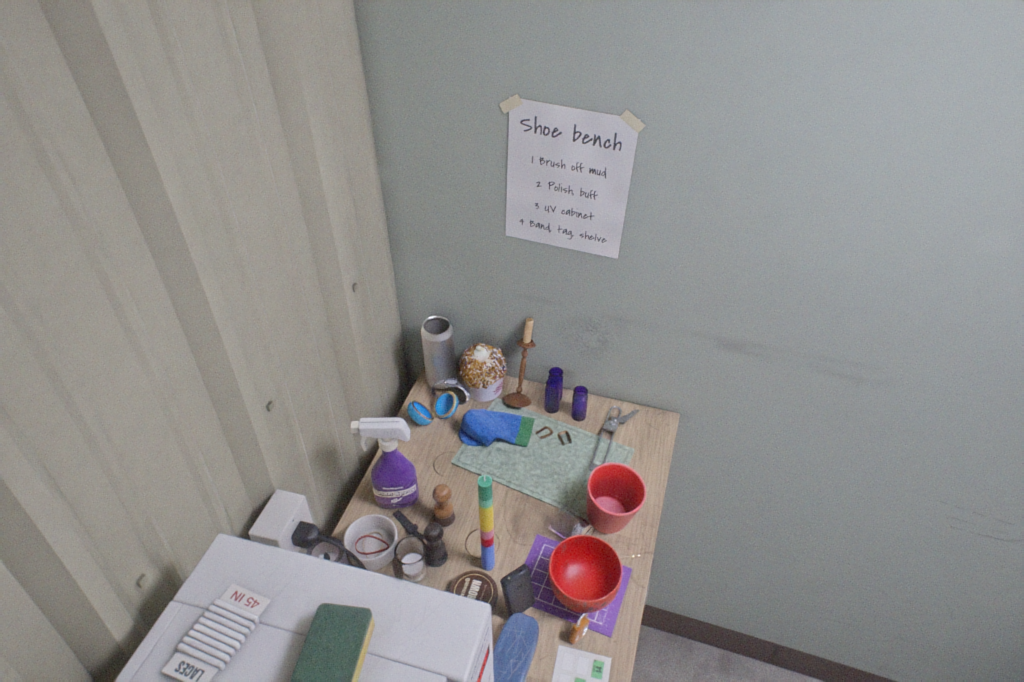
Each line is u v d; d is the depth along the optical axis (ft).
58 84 2.606
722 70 3.936
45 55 2.548
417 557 4.682
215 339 3.497
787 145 4.094
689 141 4.220
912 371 4.811
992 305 4.390
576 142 4.403
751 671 7.323
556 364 5.627
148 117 2.849
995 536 5.524
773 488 5.841
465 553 4.785
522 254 5.044
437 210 5.005
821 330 4.790
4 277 2.534
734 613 7.057
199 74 3.204
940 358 4.698
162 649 3.146
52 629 3.092
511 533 4.883
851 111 3.905
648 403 5.624
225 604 3.224
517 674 4.138
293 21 3.588
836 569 6.244
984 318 4.453
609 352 5.400
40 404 2.781
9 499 2.646
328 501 5.217
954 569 5.855
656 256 4.762
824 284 4.573
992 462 5.107
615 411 5.592
